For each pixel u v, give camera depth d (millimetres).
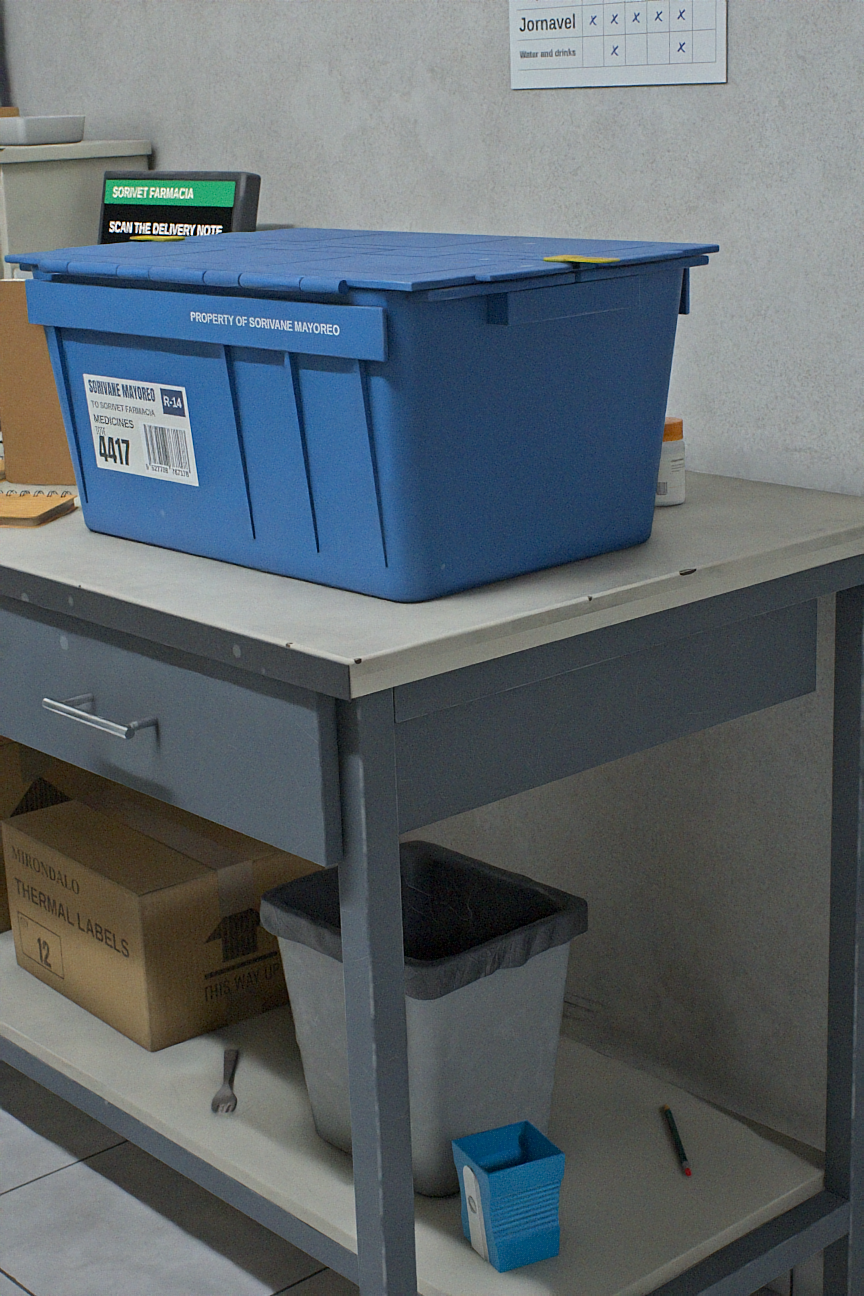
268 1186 2074
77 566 1747
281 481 1640
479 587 1624
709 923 2202
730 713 1828
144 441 1760
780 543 1738
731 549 1723
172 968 2361
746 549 1721
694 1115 2182
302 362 1576
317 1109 2143
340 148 2399
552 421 1627
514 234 2211
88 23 2735
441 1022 1957
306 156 2449
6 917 2723
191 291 1653
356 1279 1986
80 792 2772
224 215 2420
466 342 1538
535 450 1622
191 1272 2307
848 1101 2015
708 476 2039
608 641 1649
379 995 1547
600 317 1634
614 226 2100
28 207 2573
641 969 2297
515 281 1523
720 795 2151
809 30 1871
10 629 1807
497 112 2193
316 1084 2129
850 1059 2002
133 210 2550
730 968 2192
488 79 2193
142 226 2536
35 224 2584
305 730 1501
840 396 1928
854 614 1887
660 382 1707
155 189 2517
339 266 1595
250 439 1654
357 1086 1580
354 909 1535
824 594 1832
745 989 2181
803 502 1900
